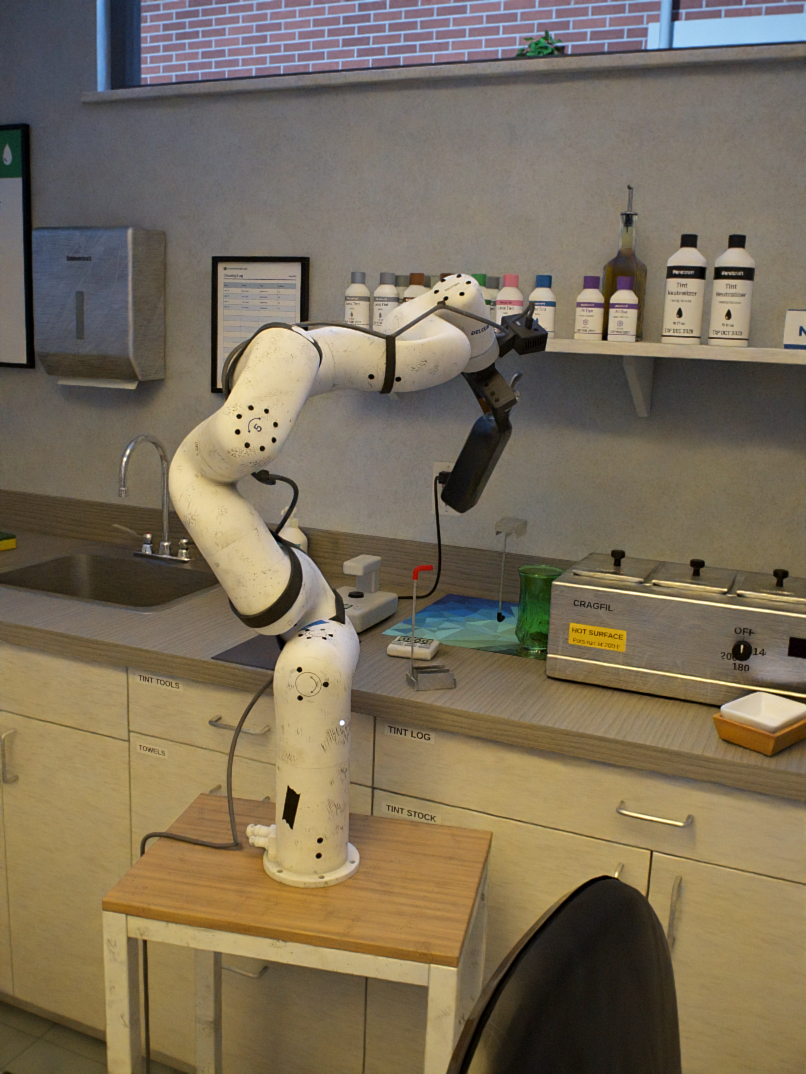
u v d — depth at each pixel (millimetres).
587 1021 642
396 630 1916
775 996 1432
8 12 2440
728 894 1435
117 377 2364
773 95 1808
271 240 2257
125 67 2386
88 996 1988
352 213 2170
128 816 1864
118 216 2408
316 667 1244
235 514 1239
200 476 1275
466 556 2174
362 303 1991
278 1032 1808
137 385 2466
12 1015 2170
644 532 2033
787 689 1521
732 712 1422
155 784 1825
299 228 2225
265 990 1803
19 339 2570
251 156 2243
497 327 1461
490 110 2016
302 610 1275
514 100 1994
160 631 1856
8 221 2524
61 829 1939
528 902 1564
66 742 1896
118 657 1782
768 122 1819
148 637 1818
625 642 1609
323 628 1314
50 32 2401
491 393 1547
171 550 2382
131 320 2285
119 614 1952
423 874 1337
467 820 1583
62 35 2388
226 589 1263
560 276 2016
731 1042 1470
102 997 1972
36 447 2625
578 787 1500
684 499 1991
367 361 1363
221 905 1246
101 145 2395
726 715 1431
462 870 1351
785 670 1517
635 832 1476
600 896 707
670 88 1876
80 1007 2002
